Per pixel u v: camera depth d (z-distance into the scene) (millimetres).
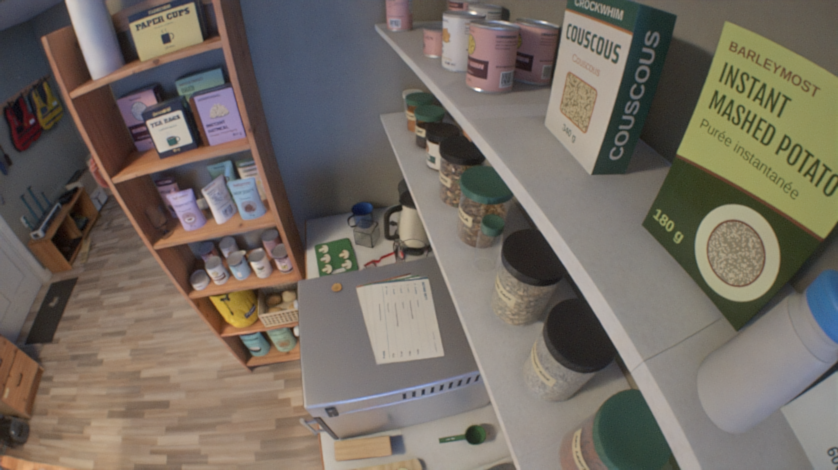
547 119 399
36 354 1729
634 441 299
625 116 278
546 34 463
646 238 259
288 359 1840
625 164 320
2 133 1709
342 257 1307
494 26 436
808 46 142
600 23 255
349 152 1305
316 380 647
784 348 102
